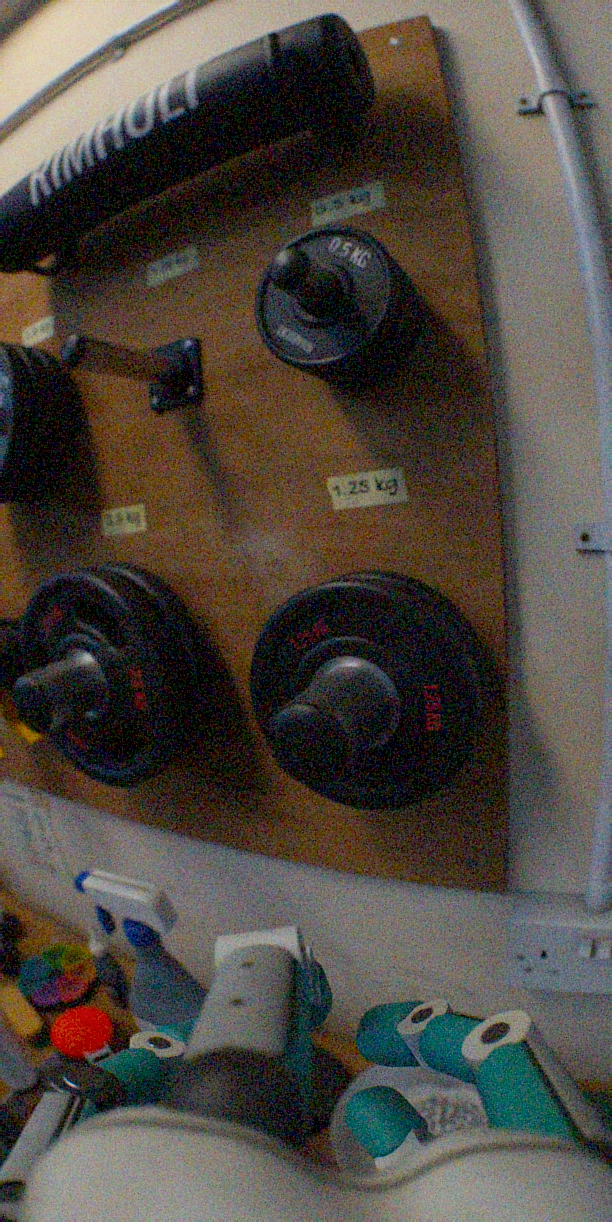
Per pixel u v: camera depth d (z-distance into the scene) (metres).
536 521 0.355
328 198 0.340
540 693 0.376
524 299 0.326
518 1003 0.435
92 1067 0.086
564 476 0.342
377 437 0.365
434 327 0.336
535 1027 0.091
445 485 0.355
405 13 0.290
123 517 0.463
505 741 0.373
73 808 0.620
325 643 0.334
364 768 0.343
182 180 0.340
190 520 0.435
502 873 0.394
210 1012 0.064
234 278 0.380
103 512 0.471
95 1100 0.073
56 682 0.370
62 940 0.613
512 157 0.303
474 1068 0.087
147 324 0.417
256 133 0.290
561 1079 0.069
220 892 0.544
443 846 0.408
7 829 0.720
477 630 0.366
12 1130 0.224
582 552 0.347
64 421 0.440
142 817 0.538
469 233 0.313
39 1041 0.425
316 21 0.216
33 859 0.703
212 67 0.247
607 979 0.353
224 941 0.095
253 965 0.081
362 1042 0.124
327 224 0.345
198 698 0.420
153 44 0.374
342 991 0.513
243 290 0.379
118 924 0.649
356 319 0.283
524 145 0.297
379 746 0.334
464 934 0.440
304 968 0.093
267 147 0.346
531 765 0.388
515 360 0.338
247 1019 0.061
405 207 0.323
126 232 0.409
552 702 0.374
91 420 0.459
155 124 0.276
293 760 0.273
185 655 0.413
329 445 0.379
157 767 0.402
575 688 0.366
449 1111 0.361
